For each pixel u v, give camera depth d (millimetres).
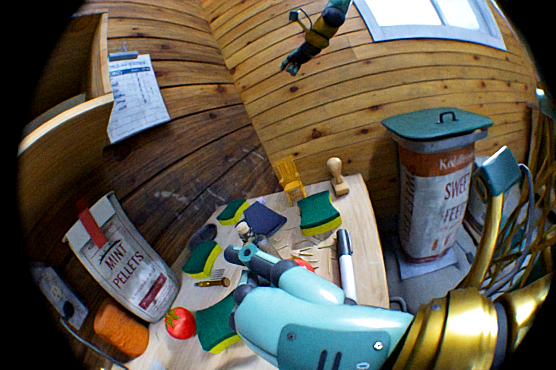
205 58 577
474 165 583
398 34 445
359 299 142
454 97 512
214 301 200
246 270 106
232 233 367
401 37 449
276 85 772
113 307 95
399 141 496
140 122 284
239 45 667
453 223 493
